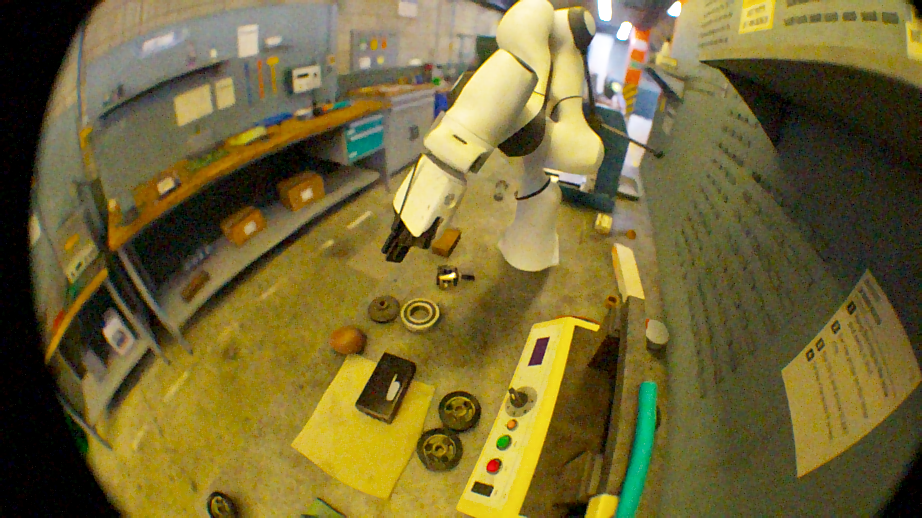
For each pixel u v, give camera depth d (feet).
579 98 2.109
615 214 3.711
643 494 1.098
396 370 1.584
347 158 6.856
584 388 1.329
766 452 0.583
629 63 19.343
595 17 19.388
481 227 3.093
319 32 6.161
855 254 0.484
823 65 0.280
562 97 2.031
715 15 1.995
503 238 2.923
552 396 1.297
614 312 1.367
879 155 0.352
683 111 3.086
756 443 0.667
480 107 1.165
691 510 0.765
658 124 4.467
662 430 1.441
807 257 0.774
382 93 8.073
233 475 0.770
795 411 0.551
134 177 2.521
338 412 1.352
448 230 2.813
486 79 1.133
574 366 1.436
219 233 5.365
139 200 2.387
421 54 11.305
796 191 0.913
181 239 4.193
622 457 0.691
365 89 8.757
